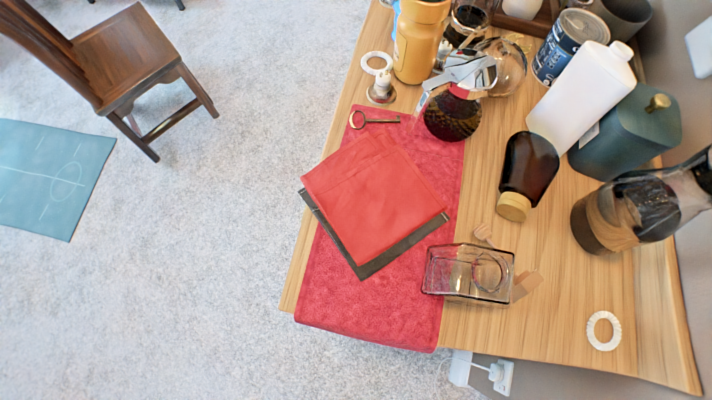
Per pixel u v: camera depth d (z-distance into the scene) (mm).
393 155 469
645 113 362
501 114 508
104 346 1171
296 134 1522
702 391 312
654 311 363
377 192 446
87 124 1564
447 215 438
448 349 1190
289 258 1319
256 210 1391
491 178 467
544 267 420
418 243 430
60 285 1257
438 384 1143
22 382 1121
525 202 408
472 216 447
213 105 1588
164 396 1111
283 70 1662
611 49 337
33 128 1551
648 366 354
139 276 1280
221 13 1844
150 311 1229
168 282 1275
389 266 420
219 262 1310
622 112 362
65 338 1178
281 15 1821
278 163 1470
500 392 738
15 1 974
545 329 390
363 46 557
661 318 351
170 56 1127
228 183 1435
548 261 423
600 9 461
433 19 383
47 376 1128
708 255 329
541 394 580
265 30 1776
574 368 507
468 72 369
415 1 363
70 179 1441
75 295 1243
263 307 1248
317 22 1793
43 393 1107
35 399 1100
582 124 406
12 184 1431
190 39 1768
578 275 415
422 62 460
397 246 423
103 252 1314
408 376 1156
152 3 1910
